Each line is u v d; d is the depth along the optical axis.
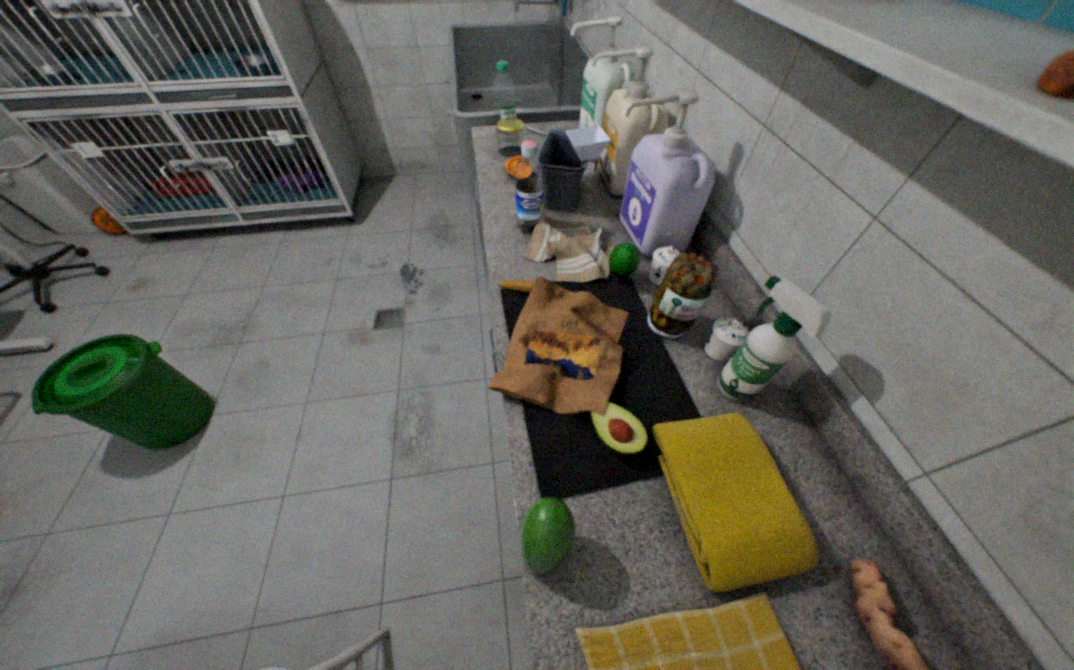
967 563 0.472
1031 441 0.400
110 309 1.996
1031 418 0.398
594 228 1.001
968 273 0.436
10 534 1.335
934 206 0.461
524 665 1.129
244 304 2.026
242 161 2.344
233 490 1.433
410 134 2.644
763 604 0.493
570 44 1.857
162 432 1.449
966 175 0.427
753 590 0.507
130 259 2.243
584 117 1.270
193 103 1.786
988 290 0.420
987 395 0.432
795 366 0.680
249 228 2.438
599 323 0.788
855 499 0.581
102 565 1.279
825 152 0.596
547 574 0.517
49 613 1.198
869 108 0.522
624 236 0.981
